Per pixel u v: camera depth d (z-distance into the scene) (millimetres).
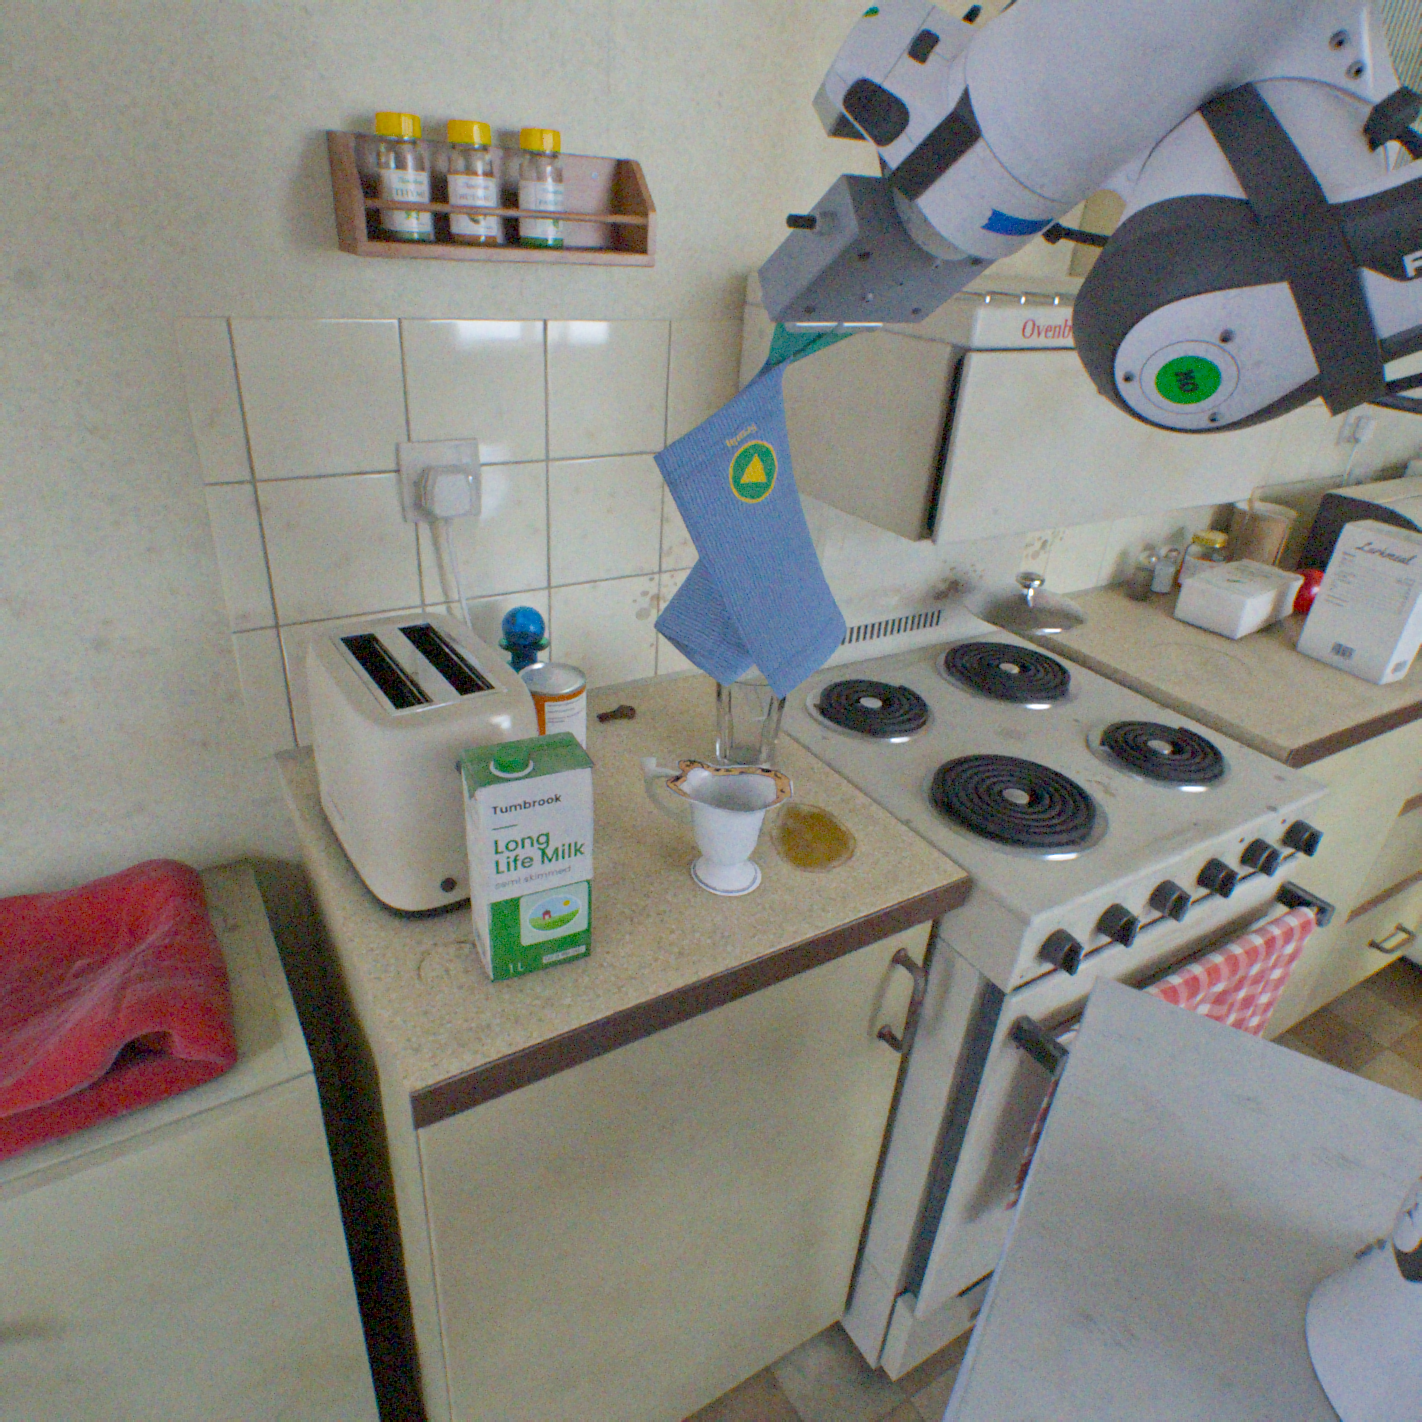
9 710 913
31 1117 757
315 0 801
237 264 853
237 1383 947
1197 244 342
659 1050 857
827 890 916
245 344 877
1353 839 1610
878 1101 1122
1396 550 1388
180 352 853
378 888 834
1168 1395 504
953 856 1002
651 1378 1127
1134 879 995
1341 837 1574
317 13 805
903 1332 1274
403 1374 1341
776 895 904
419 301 945
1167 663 1465
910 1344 1290
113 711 962
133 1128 785
